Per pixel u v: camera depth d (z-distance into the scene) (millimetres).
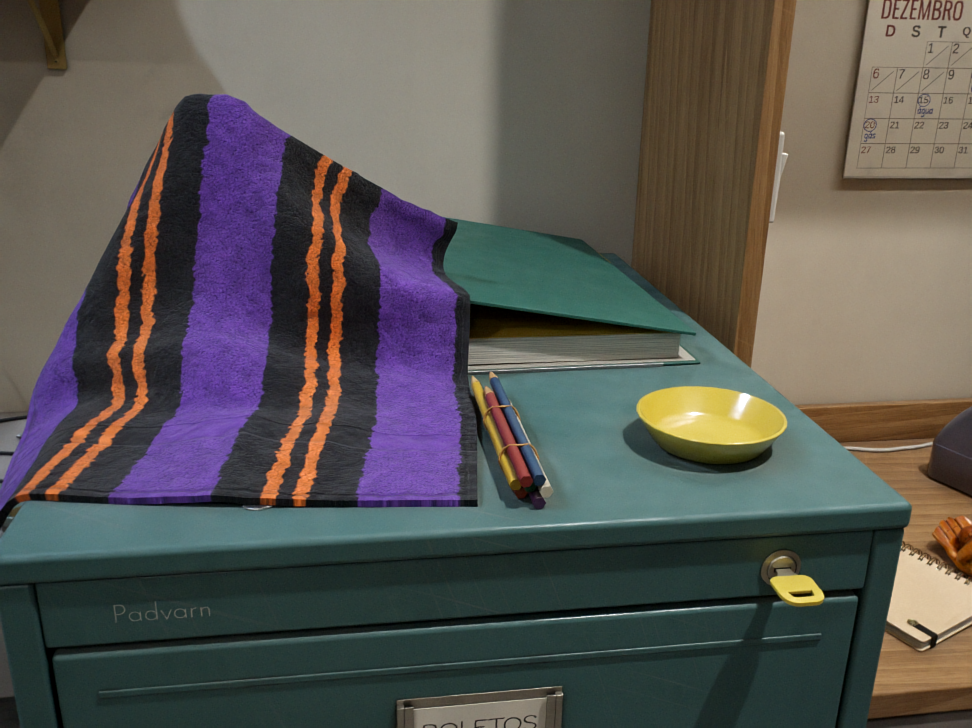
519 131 995
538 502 483
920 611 814
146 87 925
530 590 484
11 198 941
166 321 614
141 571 444
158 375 593
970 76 1041
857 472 534
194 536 453
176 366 591
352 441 539
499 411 557
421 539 461
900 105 1040
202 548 445
